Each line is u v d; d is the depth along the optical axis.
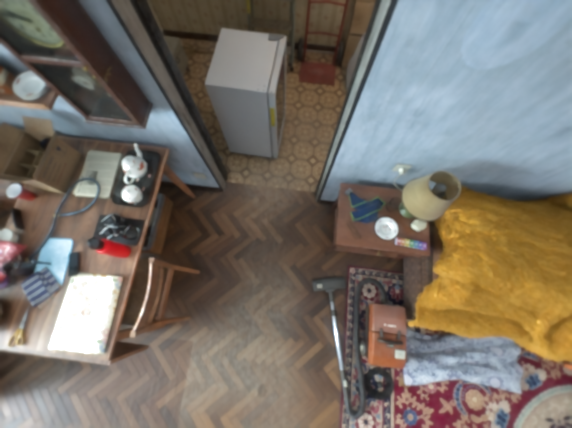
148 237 2.185
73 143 1.666
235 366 1.966
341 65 2.779
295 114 2.617
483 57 0.855
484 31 0.778
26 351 1.341
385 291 2.010
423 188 1.365
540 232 1.448
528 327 1.612
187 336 2.025
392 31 0.811
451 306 1.606
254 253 2.213
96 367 1.963
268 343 2.012
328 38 2.711
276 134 2.101
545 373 1.951
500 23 0.751
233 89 1.677
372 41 0.858
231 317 2.066
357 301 2.061
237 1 2.471
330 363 1.973
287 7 2.467
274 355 1.988
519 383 1.910
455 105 1.066
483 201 1.523
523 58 0.842
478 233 1.474
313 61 2.814
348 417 1.868
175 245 2.232
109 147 1.658
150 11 1.026
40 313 1.371
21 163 1.461
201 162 1.869
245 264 2.186
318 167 2.448
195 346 2.005
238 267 2.179
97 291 1.400
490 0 0.700
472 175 1.577
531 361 1.974
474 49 0.834
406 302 2.008
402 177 1.711
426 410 1.881
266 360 1.978
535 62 0.850
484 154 1.360
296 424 1.861
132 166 1.488
